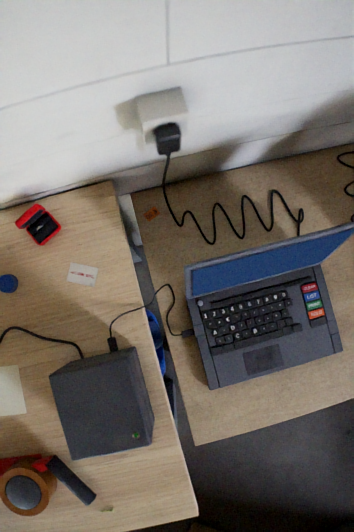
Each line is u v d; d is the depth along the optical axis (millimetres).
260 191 802
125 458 622
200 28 325
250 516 1439
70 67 336
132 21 295
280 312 750
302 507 1443
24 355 643
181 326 768
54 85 358
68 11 263
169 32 322
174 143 448
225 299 753
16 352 644
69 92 378
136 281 662
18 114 390
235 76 429
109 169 636
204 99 471
